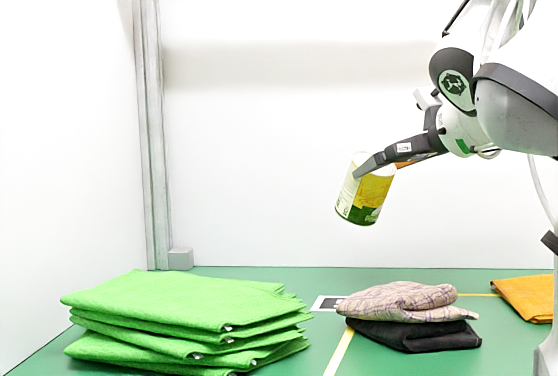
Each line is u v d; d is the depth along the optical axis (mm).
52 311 1547
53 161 1552
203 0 1900
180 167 1963
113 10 1798
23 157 1454
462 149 1539
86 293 1452
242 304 1409
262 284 1561
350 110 1880
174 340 1354
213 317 1343
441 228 1883
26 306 1461
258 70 1902
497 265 1874
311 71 1882
